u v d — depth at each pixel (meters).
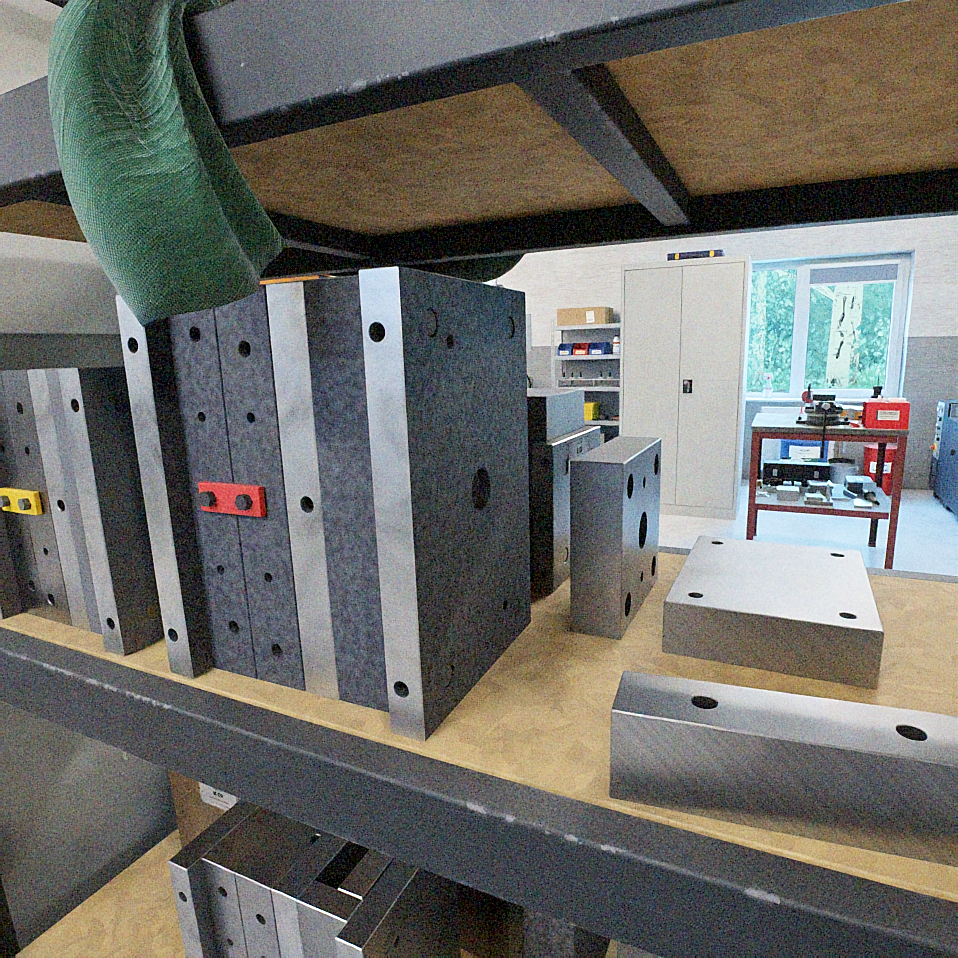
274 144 0.463
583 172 0.564
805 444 5.293
